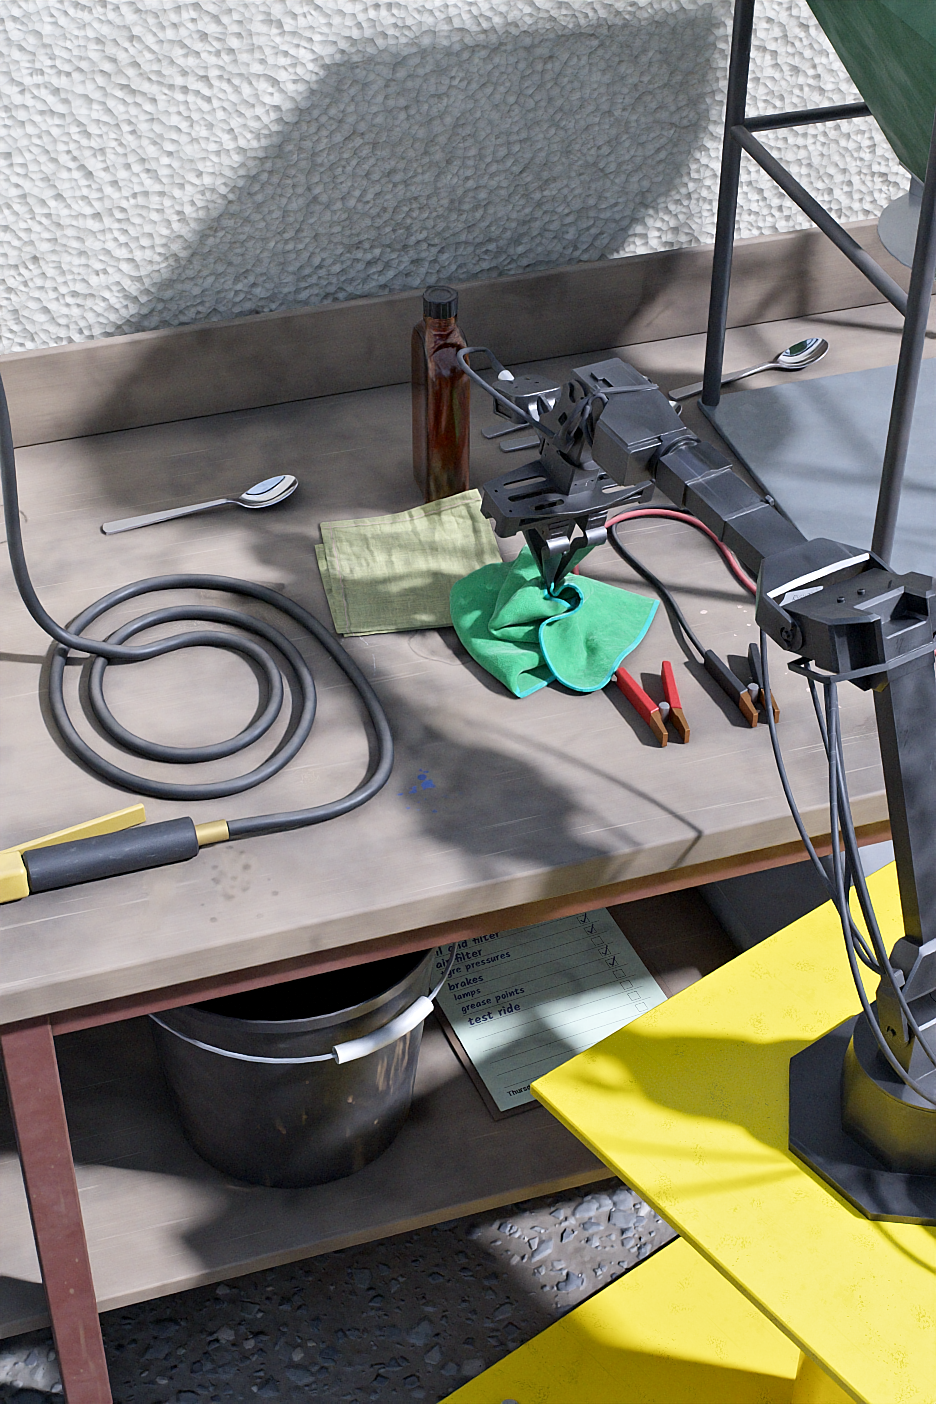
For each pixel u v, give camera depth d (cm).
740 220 236.8
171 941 166.4
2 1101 212.5
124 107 207.2
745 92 202.3
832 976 185.2
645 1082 176.2
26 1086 171.9
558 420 178.8
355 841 174.9
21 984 162.9
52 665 189.8
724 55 224.1
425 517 207.7
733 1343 210.9
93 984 164.7
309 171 217.2
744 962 186.4
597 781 180.6
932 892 160.9
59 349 212.5
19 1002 163.4
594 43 218.7
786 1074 177.0
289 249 221.7
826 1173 168.3
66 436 218.2
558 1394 206.5
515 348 228.9
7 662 191.8
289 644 192.1
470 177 223.3
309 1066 191.3
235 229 218.5
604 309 229.5
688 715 187.1
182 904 169.4
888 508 189.2
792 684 190.4
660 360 231.2
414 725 185.8
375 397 225.2
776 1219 166.1
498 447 218.3
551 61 218.4
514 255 230.5
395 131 217.6
